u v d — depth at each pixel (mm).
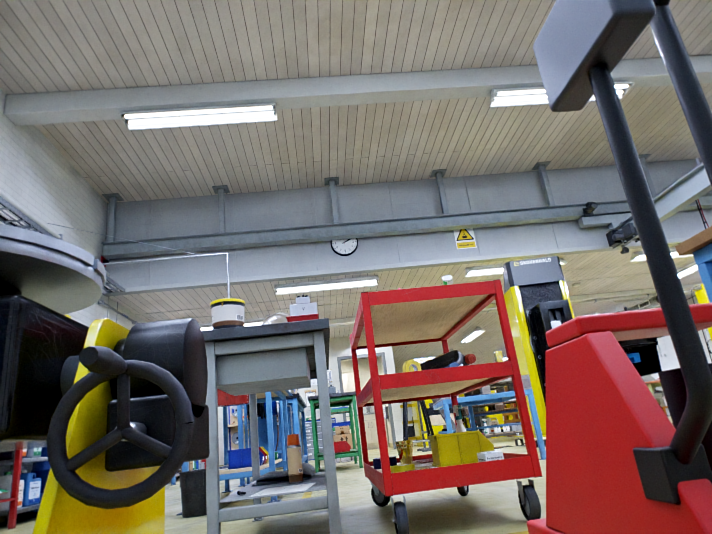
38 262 587
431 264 7285
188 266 7091
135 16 4329
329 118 6014
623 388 548
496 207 7654
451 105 6043
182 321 614
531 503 1785
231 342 1888
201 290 7290
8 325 515
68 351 612
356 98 5339
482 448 2111
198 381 631
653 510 506
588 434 619
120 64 4829
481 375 1928
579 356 624
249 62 4996
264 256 7199
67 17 4261
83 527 486
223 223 7117
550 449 729
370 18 4640
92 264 656
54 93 5059
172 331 592
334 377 11509
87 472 504
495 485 2946
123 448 501
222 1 4284
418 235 7433
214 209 7397
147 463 498
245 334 1866
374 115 6059
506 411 8663
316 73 5253
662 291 475
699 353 450
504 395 4451
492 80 5400
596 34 522
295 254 7234
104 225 7174
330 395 6228
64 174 6113
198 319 8827
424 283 8271
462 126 6496
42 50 4564
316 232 7187
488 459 1932
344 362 14264
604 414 579
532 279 6504
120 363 452
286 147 6498
